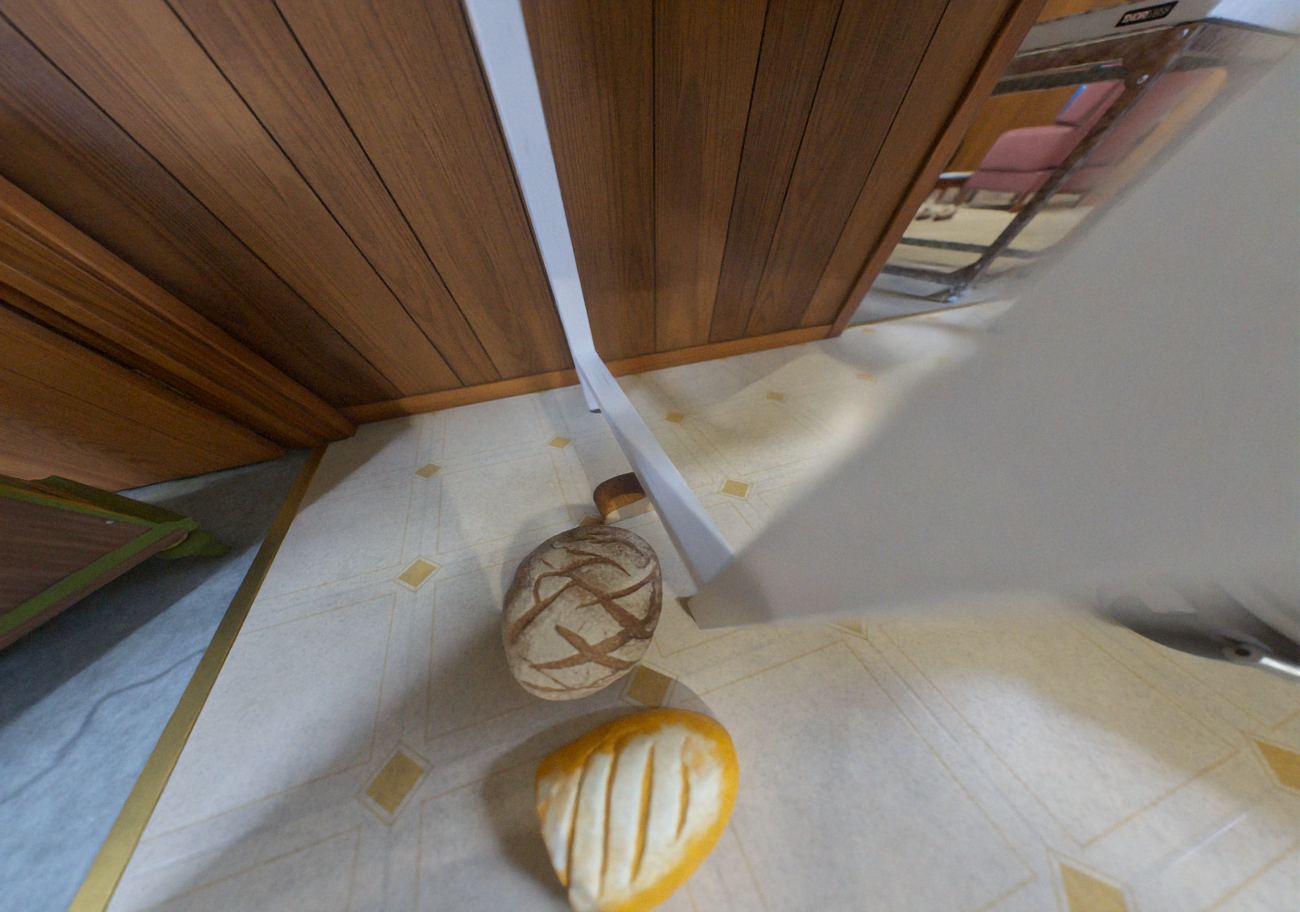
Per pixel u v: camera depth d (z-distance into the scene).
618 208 0.591
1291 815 0.297
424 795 0.331
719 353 0.988
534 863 0.296
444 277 0.605
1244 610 0.321
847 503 0.077
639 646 0.365
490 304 0.672
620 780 0.283
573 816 0.271
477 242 0.573
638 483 0.532
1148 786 0.314
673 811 0.270
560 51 0.421
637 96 0.476
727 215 0.657
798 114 0.550
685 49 0.451
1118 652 0.396
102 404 0.529
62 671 0.431
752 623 0.188
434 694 0.394
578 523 0.572
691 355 0.960
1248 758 0.325
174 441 0.620
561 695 0.339
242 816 0.326
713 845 0.276
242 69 0.367
